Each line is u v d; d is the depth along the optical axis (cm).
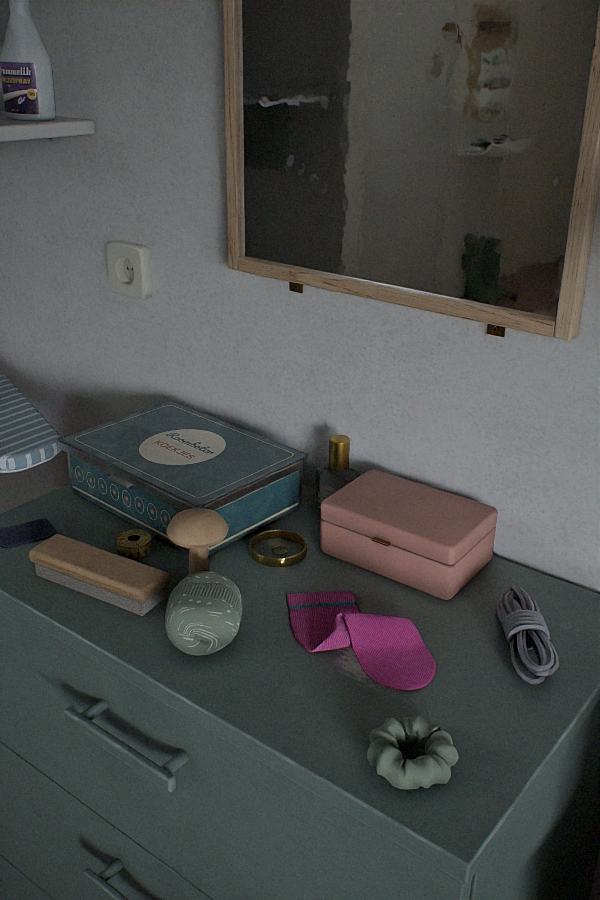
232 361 129.2
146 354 140.4
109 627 95.3
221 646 90.1
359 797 74.6
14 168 145.8
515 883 83.4
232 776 85.5
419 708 84.6
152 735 92.1
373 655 91.1
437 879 72.1
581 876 109.5
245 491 109.1
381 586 103.3
